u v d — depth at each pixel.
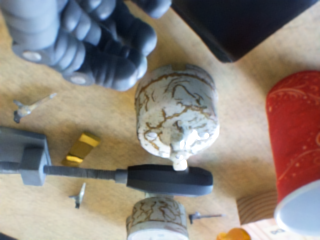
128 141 0.330
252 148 0.325
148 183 0.326
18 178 0.403
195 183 0.323
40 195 0.434
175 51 0.241
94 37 0.129
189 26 0.211
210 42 0.219
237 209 0.396
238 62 0.245
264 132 0.305
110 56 0.119
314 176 0.188
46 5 0.083
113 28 0.143
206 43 0.220
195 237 0.507
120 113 0.298
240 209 0.393
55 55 0.107
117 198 0.426
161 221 0.345
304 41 0.227
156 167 0.332
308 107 0.220
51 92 0.283
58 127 0.320
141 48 0.146
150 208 0.358
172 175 0.325
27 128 0.325
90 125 0.314
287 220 0.231
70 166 0.367
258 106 0.279
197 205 0.425
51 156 0.360
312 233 0.234
